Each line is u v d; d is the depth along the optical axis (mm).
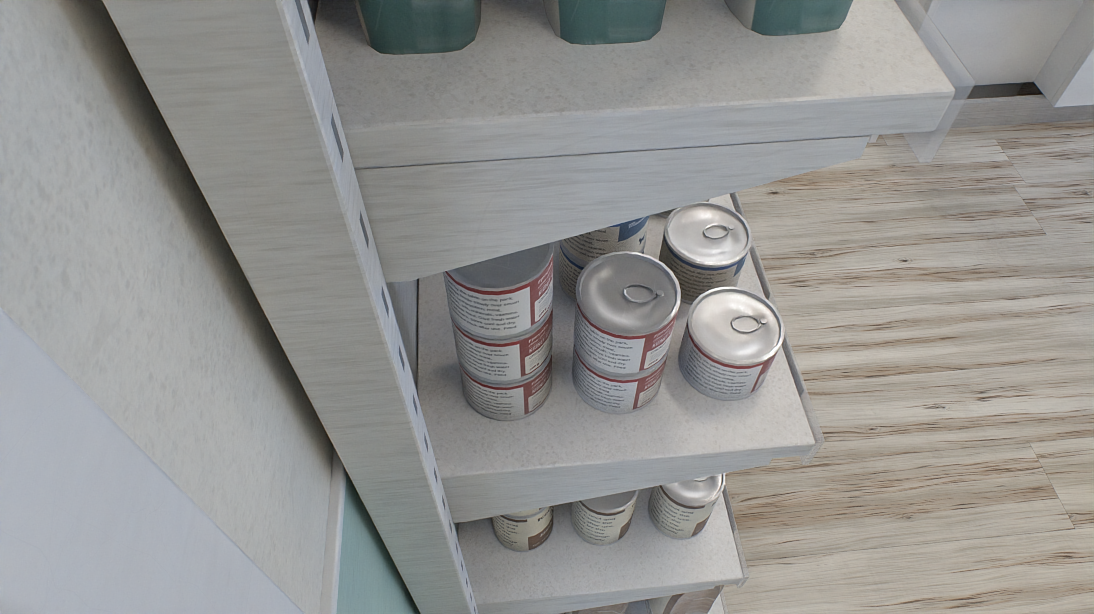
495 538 880
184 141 248
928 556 1445
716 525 889
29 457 162
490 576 853
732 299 587
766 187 2060
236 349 325
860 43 322
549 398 593
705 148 316
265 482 349
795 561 1439
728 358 553
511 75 308
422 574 635
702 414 585
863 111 306
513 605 852
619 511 793
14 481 156
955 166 2111
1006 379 1686
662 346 528
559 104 297
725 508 902
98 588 184
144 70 226
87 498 182
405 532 553
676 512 820
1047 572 1426
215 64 226
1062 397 1658
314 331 341
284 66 229
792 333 1763
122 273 232
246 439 328
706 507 806
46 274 193
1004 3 1974
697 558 865
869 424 1618
